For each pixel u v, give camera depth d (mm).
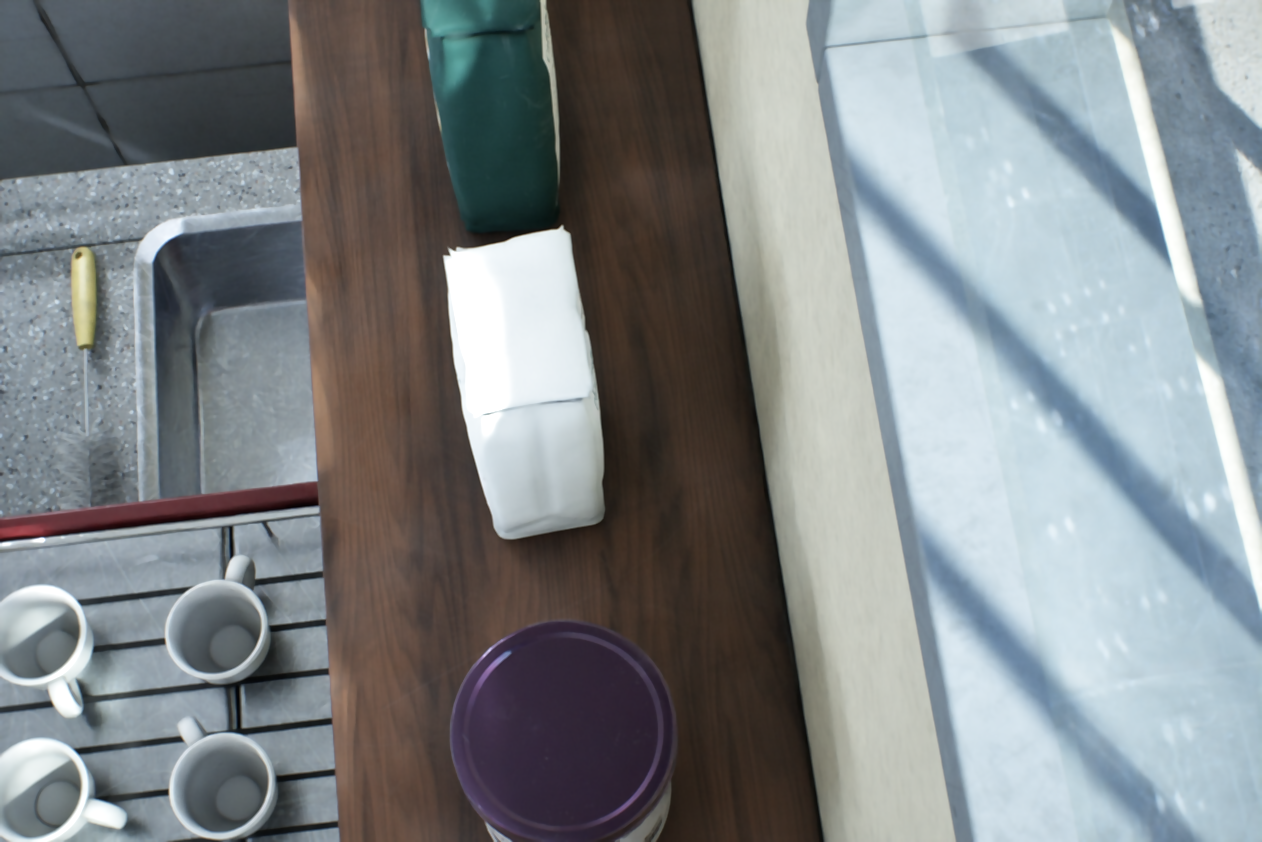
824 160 590
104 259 1723
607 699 695
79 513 1155
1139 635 475
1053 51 540
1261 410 524
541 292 729
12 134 2032
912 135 531
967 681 471
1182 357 503
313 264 915
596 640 703
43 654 1118
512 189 867
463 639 842
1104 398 499
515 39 761
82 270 1697
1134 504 488
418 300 906
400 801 815
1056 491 490
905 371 503
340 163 936
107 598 1137
